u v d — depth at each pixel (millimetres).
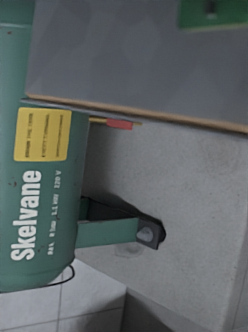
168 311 1333
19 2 691
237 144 802
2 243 754
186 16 101
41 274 795
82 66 131
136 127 978
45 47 144
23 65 697
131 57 117
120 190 1023
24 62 696
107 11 122
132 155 991
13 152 724
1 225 746
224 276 833
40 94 147
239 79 94
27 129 723
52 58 142
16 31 682
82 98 131
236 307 849
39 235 777
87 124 818
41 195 761
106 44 123
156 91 111
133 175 991
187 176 886
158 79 110
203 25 98
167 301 937
